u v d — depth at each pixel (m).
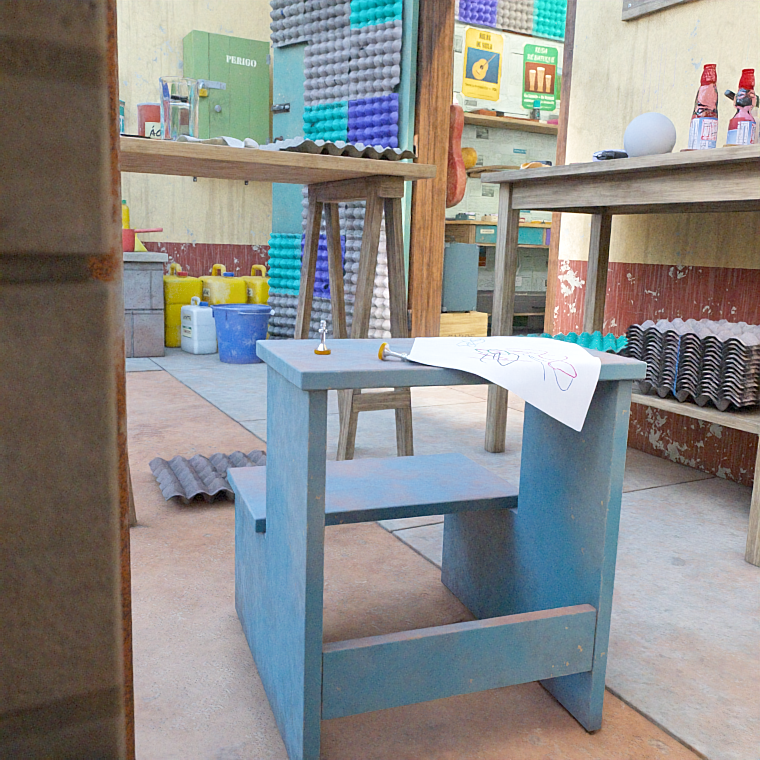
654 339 1.701
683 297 2.109
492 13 4.977
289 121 3.734
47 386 0.239
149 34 4.057
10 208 0.225
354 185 1.788
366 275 1.714
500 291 2.115
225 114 4.100
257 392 2.947
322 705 0.807
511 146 5.245
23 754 0.255
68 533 0.250
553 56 5.282
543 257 5.537
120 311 0.527
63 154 0.229
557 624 0.895
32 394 0.237
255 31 4.313
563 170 1.813
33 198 0.228
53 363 0.239
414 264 3.385
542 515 1.021
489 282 5.350
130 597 0.574
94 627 0.259
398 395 1.802
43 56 0.223
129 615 0.569
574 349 0.938
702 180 1.530
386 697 0.832
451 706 0.993
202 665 1.068
